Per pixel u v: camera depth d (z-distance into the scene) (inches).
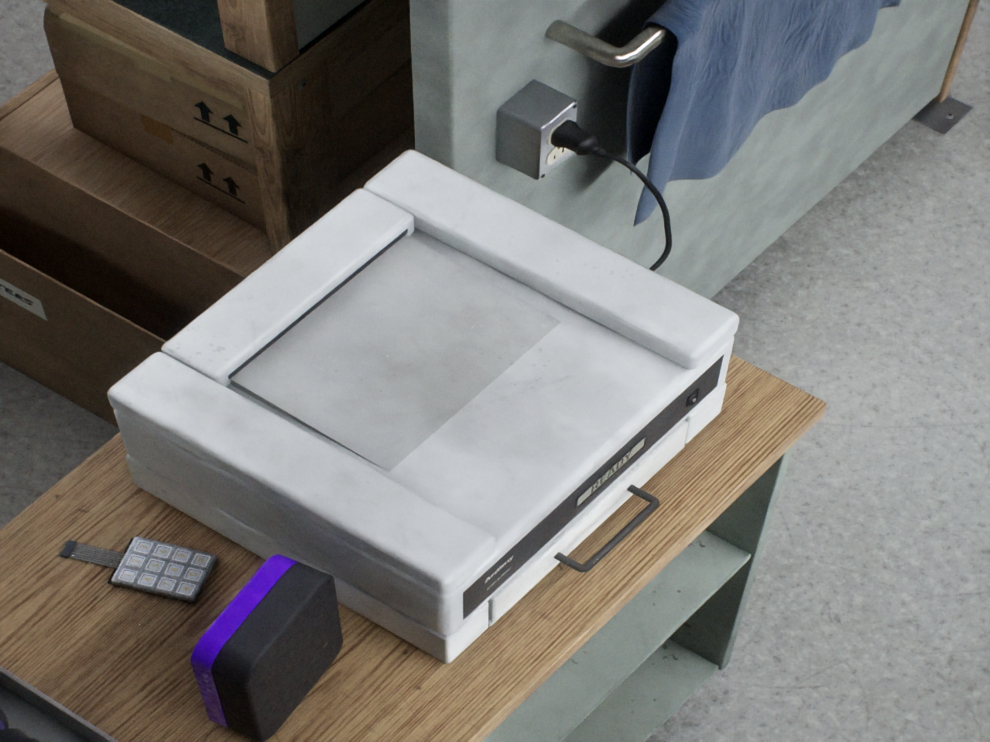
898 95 136.30
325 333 84.51
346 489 80.15
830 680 124.05
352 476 80.41
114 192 132.71
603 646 104.01
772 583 127.00
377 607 84.66
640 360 84.51
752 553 106.40
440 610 80.93
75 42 124.58
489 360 84.40
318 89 108.06
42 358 129.06
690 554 106.42
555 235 85.70
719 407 90.56
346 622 86.82
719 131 101.72
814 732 122.51
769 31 98.85
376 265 86.00
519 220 86.04
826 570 127.43
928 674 124.27
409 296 85.46
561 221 107.35
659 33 91.23
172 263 121.79
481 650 86.27
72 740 84.15
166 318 129.06
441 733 84.56
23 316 124.89
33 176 122.84
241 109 121.08
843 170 138.20
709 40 95.22
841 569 127.47
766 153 124.31
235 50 101.44
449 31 85.14
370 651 86.22
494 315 85.30
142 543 88.03
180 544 88.46
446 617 81.48
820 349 134.81
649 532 88.86
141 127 129.46
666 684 119.88
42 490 129.68
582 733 118.45
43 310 122.12
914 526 128.87
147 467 86.92
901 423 132.28
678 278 127.49
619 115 103.83
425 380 83.86
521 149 94.50
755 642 125.17
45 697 82.62
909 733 122.52
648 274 84.84
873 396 133.19
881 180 141.09
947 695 123.65
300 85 106.17
